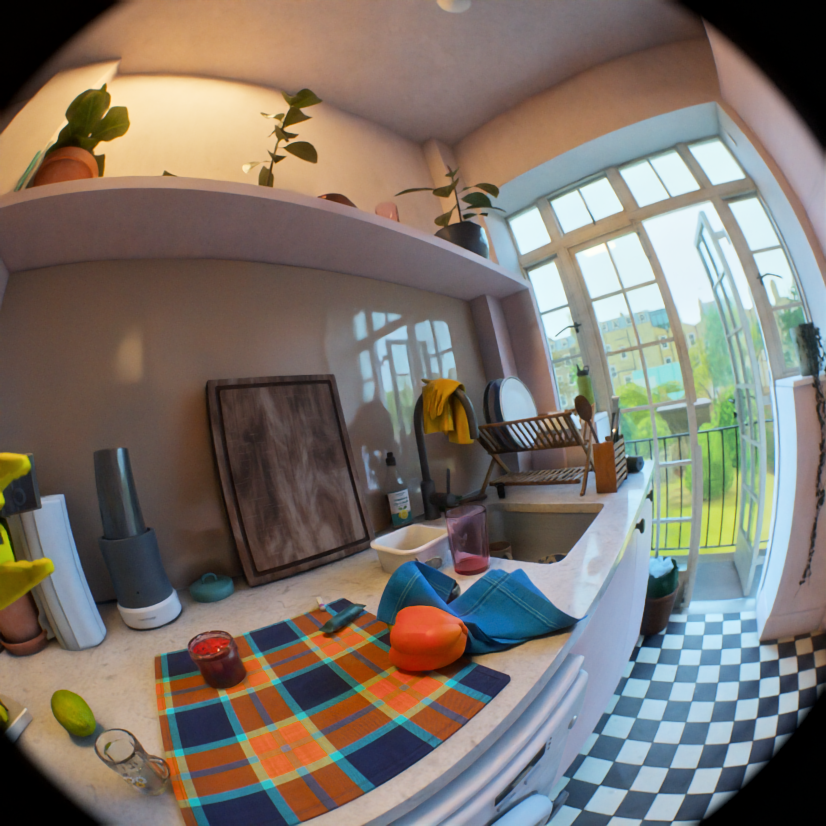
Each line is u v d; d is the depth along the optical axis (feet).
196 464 2.048
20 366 1.088
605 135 2.670
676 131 1.981
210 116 2.119
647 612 3.128
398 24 1.843
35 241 0.887
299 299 2.786
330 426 2.605
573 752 1.413
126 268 1.727
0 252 0.650
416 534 2.263
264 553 1.977
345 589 1.793
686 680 1.801
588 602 1.113
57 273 1.274
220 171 2.281
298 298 2.780
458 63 2.654
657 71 1.329
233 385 2.181
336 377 2.948
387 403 3.294
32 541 0.716
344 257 2.840
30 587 0.179
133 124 1.476
